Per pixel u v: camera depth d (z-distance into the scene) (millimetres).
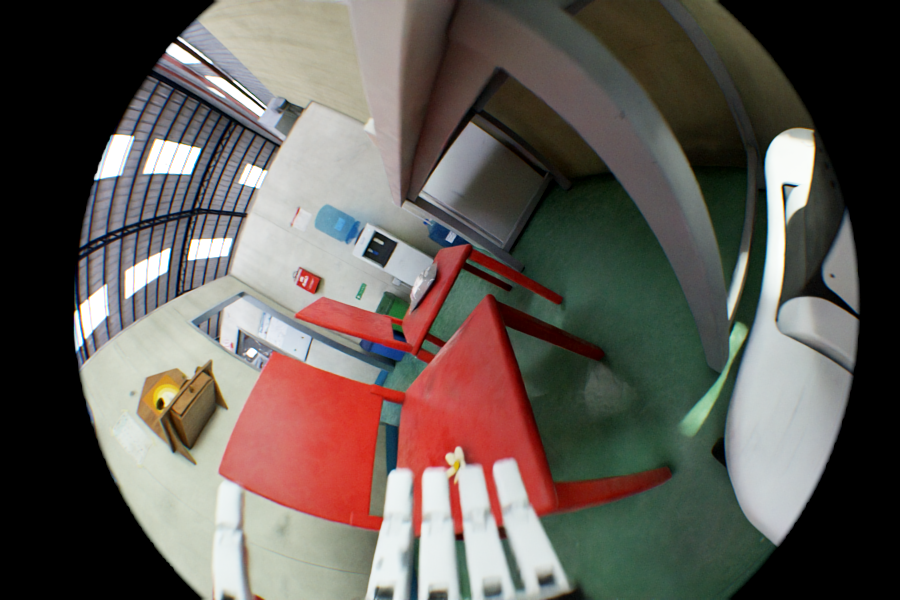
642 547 240
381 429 1693
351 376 2756
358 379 2795
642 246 658
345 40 624
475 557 60
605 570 259
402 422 560
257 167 7774
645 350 529
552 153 1095
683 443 325
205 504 322
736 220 345
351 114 1756
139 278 2396
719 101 203
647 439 410
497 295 1394
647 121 87
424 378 565
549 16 55
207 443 596
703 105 265
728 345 261
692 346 409
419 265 2190
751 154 190
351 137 1923
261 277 2082
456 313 1809
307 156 1847
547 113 804
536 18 55
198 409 597
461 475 110
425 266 2208
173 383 612
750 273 294
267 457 314
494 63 95
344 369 2703
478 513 89
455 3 53
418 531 286
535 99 752
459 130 954
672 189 107
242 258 1935
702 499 205
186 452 409
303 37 548
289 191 1911
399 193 598
